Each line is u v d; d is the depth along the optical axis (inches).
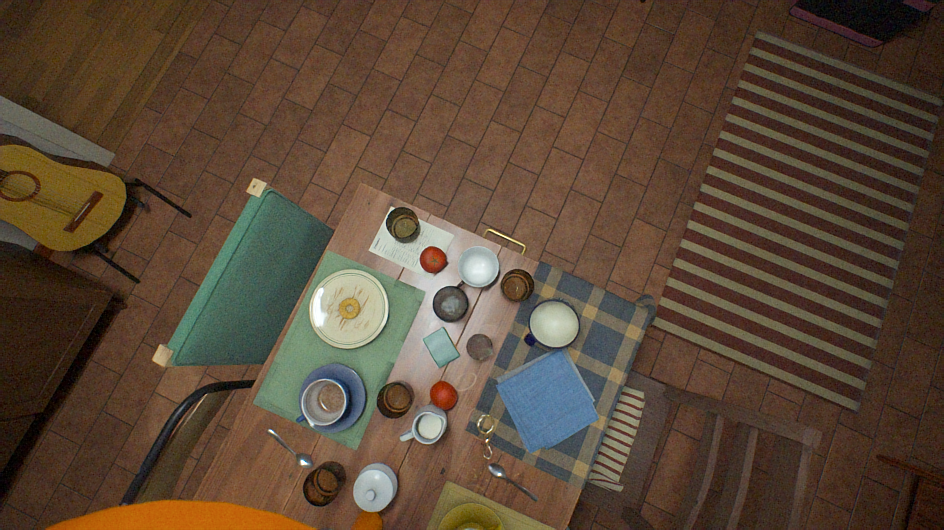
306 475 39.19
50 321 57.46
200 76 77.85
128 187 74.42
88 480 66.69
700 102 77.19
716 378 69.35
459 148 75.69
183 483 66.63
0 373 54.15
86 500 66.22
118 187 65.70
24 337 55.06
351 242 42.73
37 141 63.62
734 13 80.13
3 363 53.96
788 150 75.48
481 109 76.90
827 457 67.47
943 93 77.57
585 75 78.11
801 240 72.84
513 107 76.97
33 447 67.45
